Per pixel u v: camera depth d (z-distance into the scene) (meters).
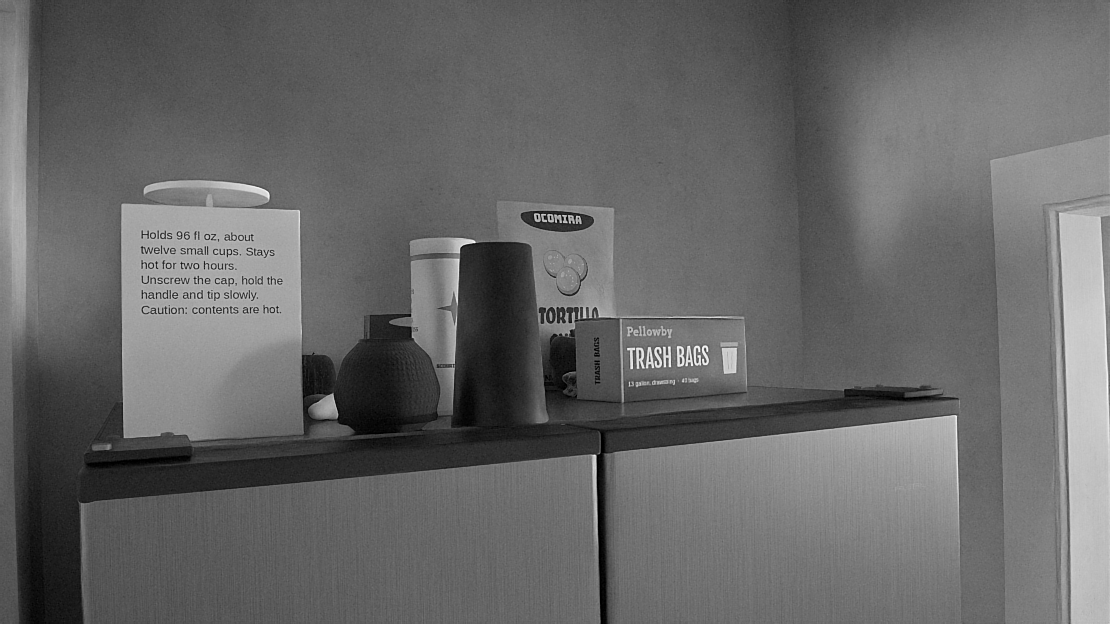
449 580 0.637
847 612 0.839
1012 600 1.482
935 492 0.911
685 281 1.837
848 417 0.848
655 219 1.805
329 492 0.596
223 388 0.687
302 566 0.585
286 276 0.714
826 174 1.923
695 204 1.859
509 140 1.644
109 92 1.305
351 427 0.722
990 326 1.545
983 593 1.557
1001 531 1.524
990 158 1.540
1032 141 1.462
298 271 0.719
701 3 1.892
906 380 1.723
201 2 1.376
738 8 1.945
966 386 1.593
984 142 1.551
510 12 1.656
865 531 0.856
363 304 1.492
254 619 0.568
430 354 0.875
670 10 1.848
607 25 1.766
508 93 1.647
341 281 1.475
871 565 0.858
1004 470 1.499
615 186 1.759
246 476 0.568
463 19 1.606
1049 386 1.421
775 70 1.993
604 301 1.347
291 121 1.442
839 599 0.835
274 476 0.577
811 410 0.836
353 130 1.495
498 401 0.753
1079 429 1.427
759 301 1.938
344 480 0.602
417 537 0.626
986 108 1.545
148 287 0.664
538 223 1.327
